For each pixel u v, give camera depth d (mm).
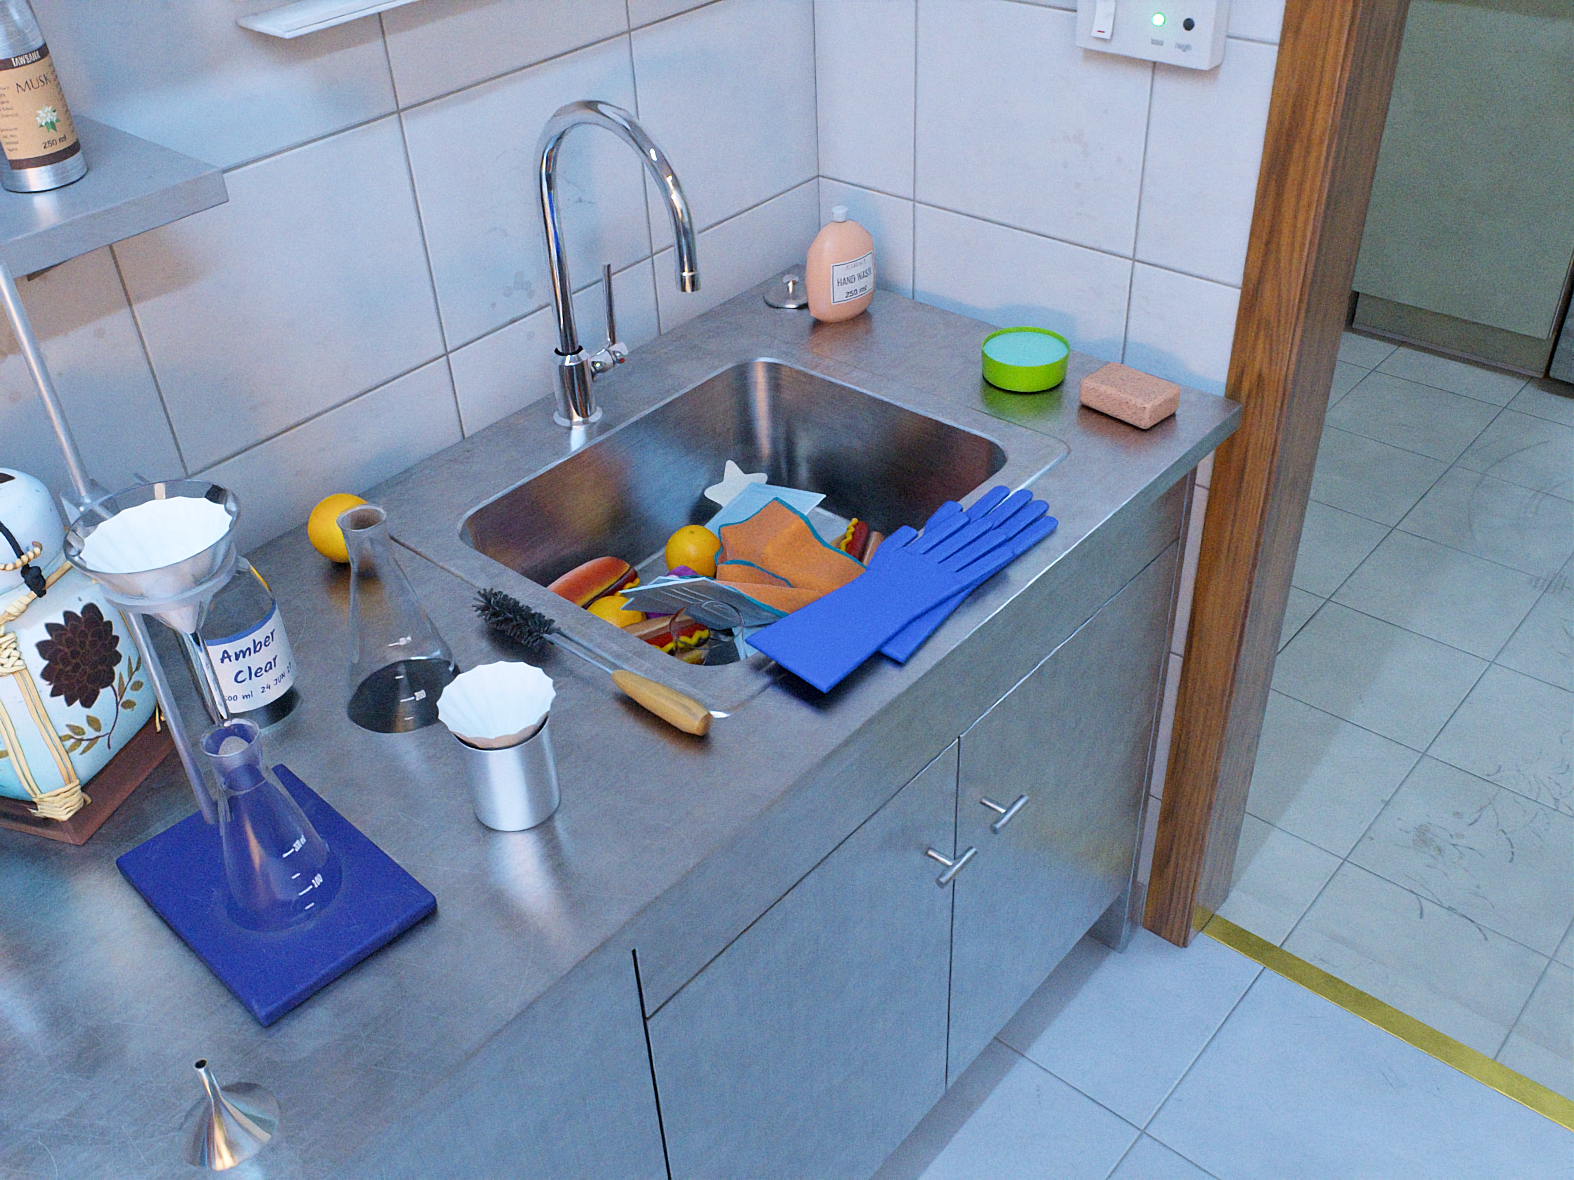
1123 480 1443
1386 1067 1931
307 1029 960
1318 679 2558
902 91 1713
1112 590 1572
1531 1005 1997
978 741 1453
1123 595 1602
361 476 1487
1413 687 2529
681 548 1581
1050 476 1455
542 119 1494
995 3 1576
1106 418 1540
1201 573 1752
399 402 1489
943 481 1586
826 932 1353
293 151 1297
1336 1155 1833
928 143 1724
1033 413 1556
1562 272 3158
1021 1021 2016
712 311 1791
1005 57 1600
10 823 1118
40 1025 973
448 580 1361
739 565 1572
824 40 1753
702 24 1614
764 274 1853
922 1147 1870
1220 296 1565
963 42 1626
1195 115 1486
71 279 1190
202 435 1333
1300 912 2146
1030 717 1531
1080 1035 1993
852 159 1813
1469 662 2575
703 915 1173
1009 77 1609
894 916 1455
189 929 1016
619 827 1095
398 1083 924
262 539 1424
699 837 1082
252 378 1350
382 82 1339
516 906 1037
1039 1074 1947
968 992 1691
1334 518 2949
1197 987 2048
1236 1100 1902
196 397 1314
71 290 1193
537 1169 1125
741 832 1092
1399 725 2455
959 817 1487
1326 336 1587
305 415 1409
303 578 1375
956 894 1556
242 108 1246
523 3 1424
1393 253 3384
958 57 1640
